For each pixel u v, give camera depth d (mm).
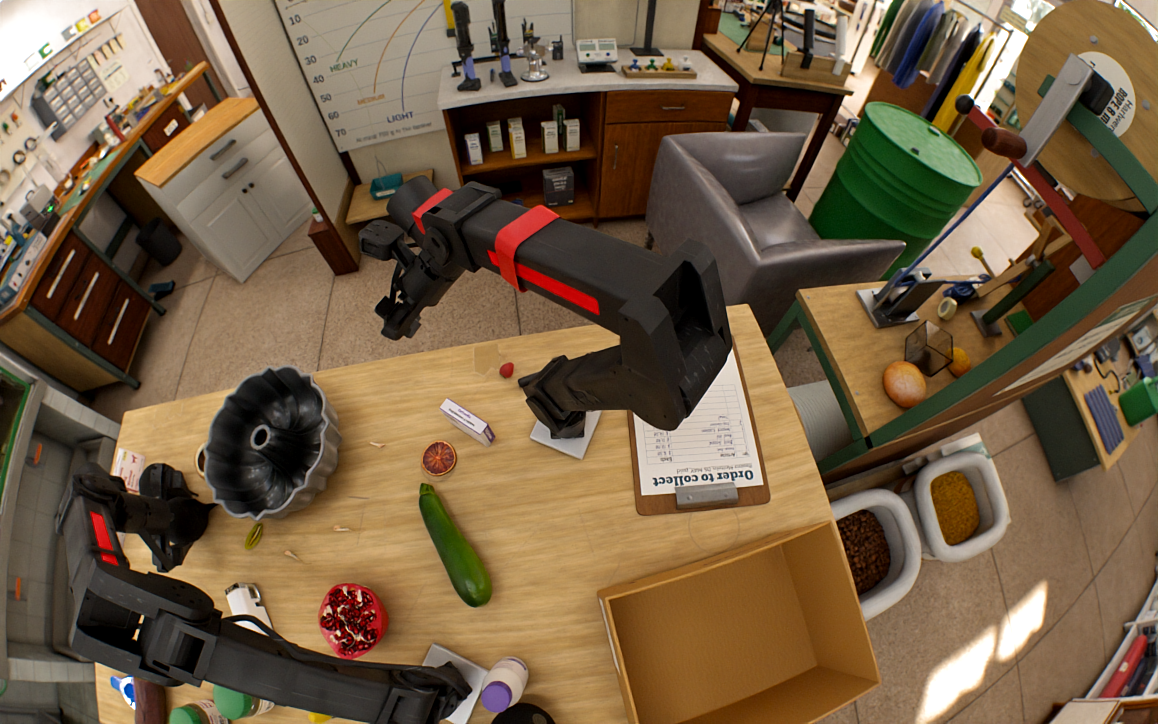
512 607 515
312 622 491
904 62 1781
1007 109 1614
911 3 1570
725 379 674
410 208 395
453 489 595
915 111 2319
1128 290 210
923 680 1006
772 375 681
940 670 1011
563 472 607
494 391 673
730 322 736
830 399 1055
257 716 409
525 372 689
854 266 1082
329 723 420
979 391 432
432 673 379
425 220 357
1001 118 1694
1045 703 790
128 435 625
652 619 501
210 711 372
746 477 593
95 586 170
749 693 443
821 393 1078
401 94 1577
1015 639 994
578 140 1650
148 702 350
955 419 654
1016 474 1357
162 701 374
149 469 508
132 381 1598
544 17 1391
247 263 1950
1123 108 129
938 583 1180
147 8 1640
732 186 1367
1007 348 350
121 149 1396
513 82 1332
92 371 1399
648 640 487
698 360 278
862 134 1248
